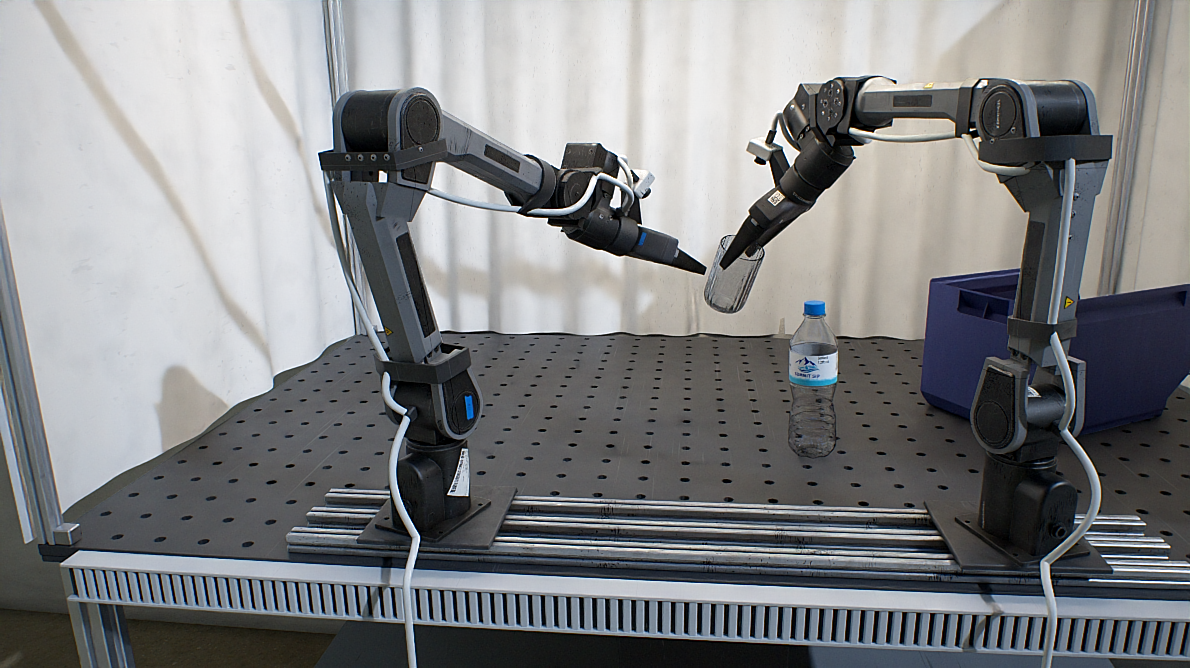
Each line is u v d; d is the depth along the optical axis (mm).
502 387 1404
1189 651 743
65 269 971
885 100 919
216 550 881
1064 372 731
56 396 959
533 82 1622
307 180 1553
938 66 1525
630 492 1005
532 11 1588
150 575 852
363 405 1326
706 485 1020
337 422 1253
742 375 1447
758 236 1112
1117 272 1603
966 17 1504
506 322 1747
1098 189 731
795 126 1082
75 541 897
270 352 1457
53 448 953
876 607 766
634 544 841
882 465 1068
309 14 1567
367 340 1718
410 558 795
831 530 862
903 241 1625
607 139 1635
